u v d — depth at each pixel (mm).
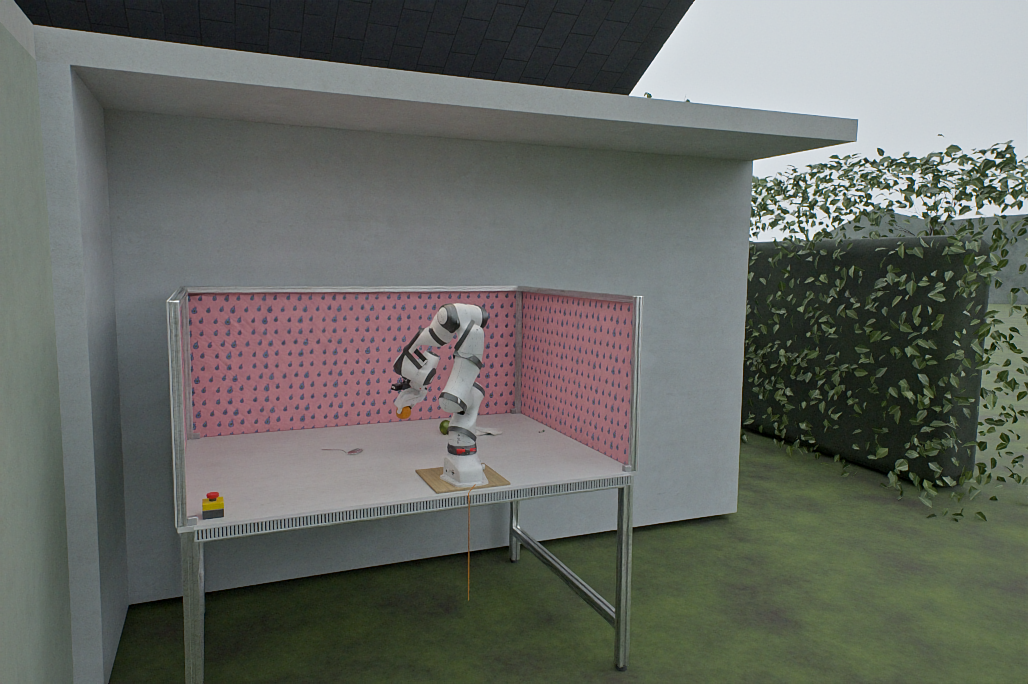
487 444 3561
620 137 3984
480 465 2915
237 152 3655
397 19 5244
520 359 4259
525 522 4501
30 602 2274
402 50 5525
